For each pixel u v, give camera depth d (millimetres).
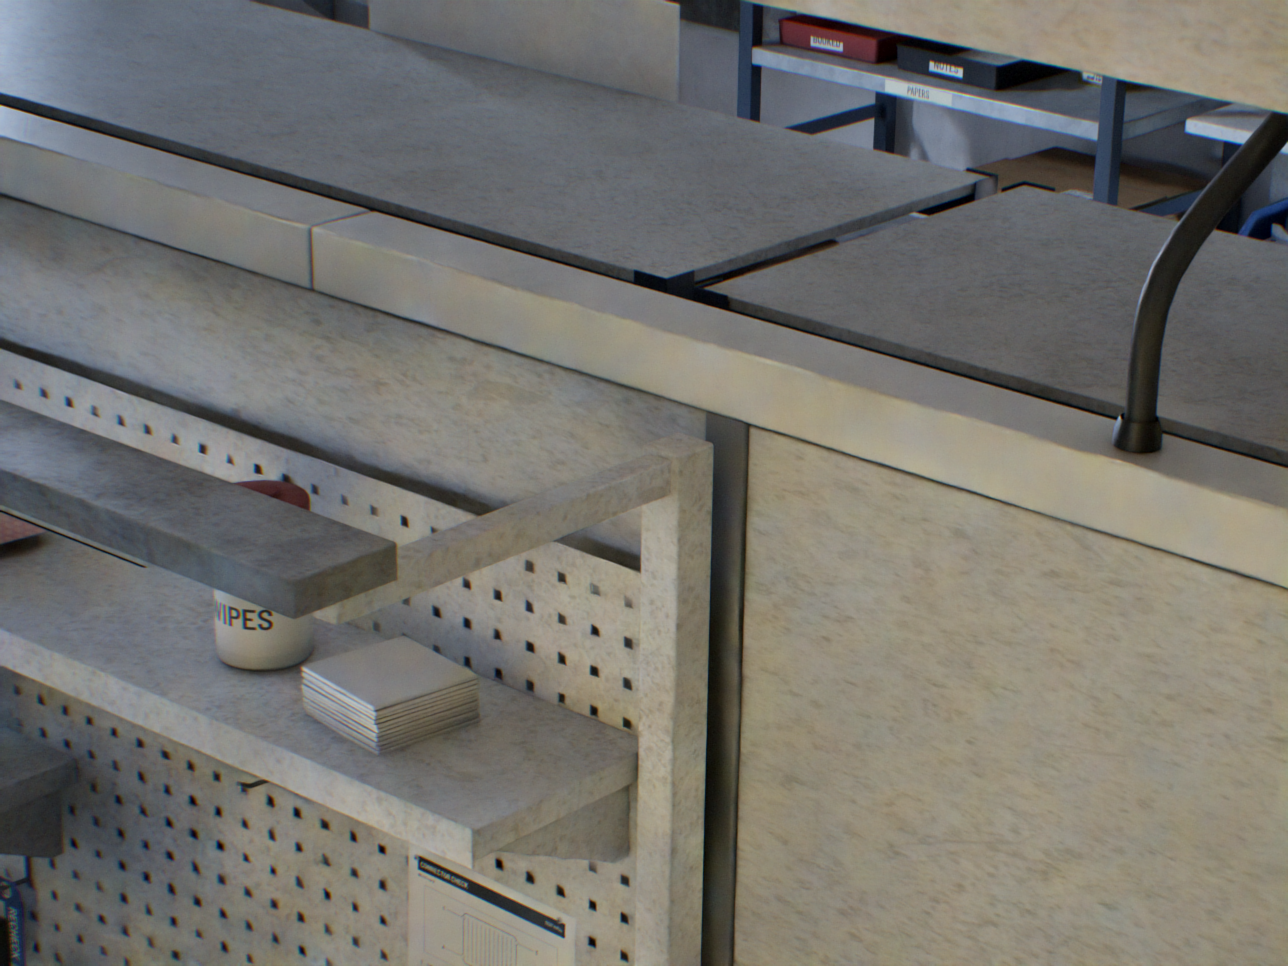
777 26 6602
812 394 2420
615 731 2603
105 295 2943
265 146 2983
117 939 3172
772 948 2641
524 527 2309
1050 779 2391
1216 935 2335
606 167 2968
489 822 2437
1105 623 2312
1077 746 2364
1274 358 2505
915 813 2491
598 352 2553
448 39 3407
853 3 2105
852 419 2402
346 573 2135
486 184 2892
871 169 3005
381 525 2724
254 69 3272
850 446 2412
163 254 2871
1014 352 2491
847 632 2478
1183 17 1947
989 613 2379
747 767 2595
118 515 2194
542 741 2578
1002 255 2748
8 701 3166
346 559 2134
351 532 2181
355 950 2930
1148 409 2268
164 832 3065
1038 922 2443
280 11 3539
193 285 2857
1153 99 5814
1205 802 2304
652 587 2488
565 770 2529
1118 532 2274
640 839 2587
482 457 2684
